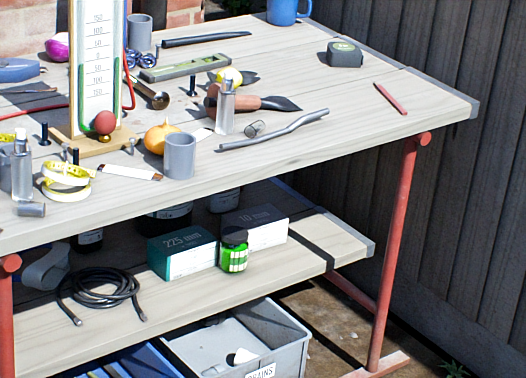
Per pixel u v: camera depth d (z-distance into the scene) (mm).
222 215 2695
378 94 2380
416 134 2328
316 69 2475
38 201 1845
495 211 2534
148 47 2482
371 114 2283
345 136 2178
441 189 2670
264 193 2963
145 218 2684
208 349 2723
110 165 1974
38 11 2487
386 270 2525
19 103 2183
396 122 2259
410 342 2835
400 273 2879
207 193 1981
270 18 2699
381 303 2572
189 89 2313
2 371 1908
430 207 2707
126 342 2363
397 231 2468
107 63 1992
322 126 2210
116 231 2722
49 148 2019
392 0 2638
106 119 1993
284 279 2613
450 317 2764
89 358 2313
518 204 2477
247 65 2460
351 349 2785
